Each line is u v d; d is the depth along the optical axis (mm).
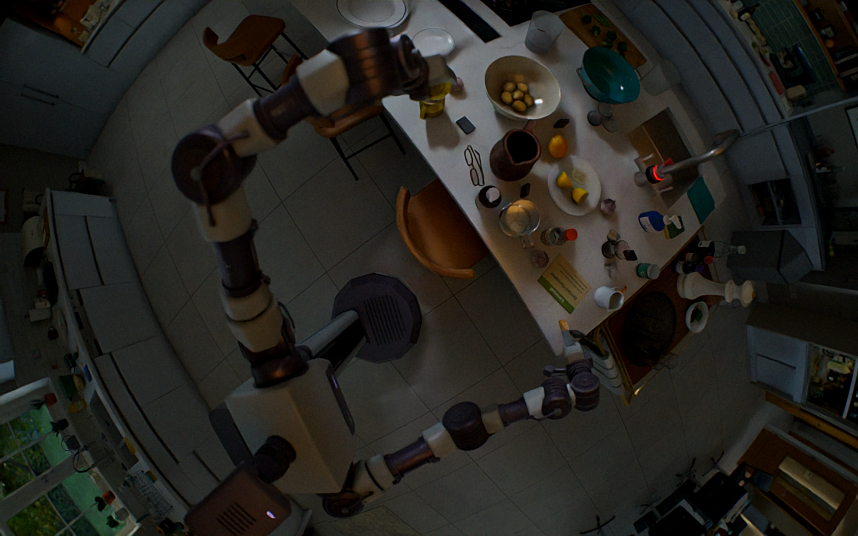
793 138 794
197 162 237
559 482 1955
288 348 492
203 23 1532
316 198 1739
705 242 859
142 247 1791
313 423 470
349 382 1868
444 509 1994
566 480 1953
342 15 735
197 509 213
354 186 1729
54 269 904
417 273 1782
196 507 215
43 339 831
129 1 739
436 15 757
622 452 1924
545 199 829
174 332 1867
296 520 1832
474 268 1773
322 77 231
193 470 1356
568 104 790
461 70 785
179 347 1881
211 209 282
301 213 1750
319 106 256
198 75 1614
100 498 744
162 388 1533
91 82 1059
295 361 496
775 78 661
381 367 1851
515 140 724
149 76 1588
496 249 848
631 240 836
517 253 849
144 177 1720
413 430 1901
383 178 1721
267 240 1772
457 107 802
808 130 703
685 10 931
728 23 705
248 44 916
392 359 1623
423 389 1864
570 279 850
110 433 1087
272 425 437
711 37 916
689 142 783
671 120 802
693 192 796
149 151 1692
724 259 1723
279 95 241
